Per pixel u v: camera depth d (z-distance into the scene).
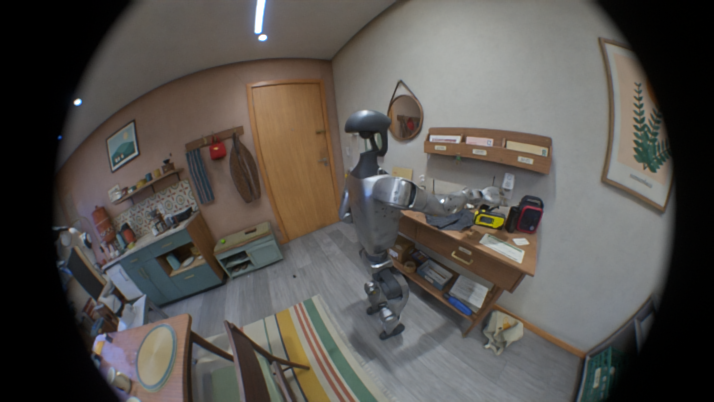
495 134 0.591
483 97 0.561
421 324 0.890
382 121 0.378
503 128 0.547
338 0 0.492
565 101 0.212
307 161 1.864
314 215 2.165
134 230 0.545
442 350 0.673
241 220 1.552
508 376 0.325
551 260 0.446
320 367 0.646
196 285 0.959
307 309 1.081
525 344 0.447
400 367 0.628
